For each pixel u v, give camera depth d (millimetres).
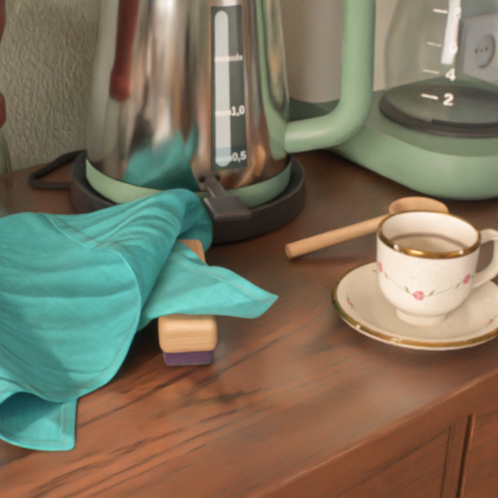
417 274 606
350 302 644
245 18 702
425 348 597
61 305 633
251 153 734
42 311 630
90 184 778
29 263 678
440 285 608
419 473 606
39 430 540
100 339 603
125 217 678
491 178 800
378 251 628
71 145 915
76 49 883
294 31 885
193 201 704
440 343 597
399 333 626
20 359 574
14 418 544
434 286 608
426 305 615
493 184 802
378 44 916
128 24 703
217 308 583
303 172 806
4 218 706
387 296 629
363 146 852
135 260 606
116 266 653
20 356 577
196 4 686
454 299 617
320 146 762
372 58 730
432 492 624
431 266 602
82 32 880
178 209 676
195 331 586
